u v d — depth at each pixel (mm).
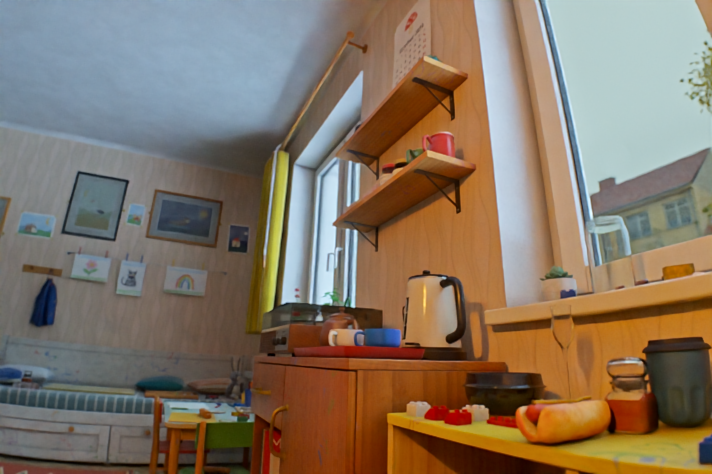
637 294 662
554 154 1151
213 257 3777
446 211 1294
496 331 1013
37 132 3352
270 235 3010
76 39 2349
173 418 1637
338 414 780
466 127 1270
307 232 3211
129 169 3650
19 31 2232
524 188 1157
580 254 1022
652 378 524
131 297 3366
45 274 3104
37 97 2911
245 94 2930
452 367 876
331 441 789
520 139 1216
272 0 2123
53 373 2898
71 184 3383
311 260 3062
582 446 428
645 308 684
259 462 1425
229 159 3913
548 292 935
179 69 2664
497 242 1064
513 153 1180
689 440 403
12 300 2936
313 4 2149
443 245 1278
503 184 1120
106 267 3302
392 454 711
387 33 1985
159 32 2332
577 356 794
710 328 577
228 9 2179
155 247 3570
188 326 3509
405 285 1445
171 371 3301
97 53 2483
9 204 3091
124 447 2358
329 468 776
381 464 744
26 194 3188
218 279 3740
